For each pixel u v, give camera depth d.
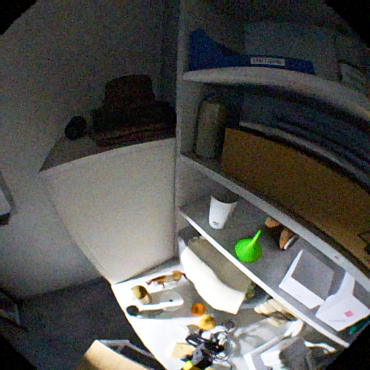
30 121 0.403
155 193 0.509
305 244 0.388
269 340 0.313
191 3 0.182
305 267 0.254
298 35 0.167
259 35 0.280
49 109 0.449
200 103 0.407
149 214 0.539
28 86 0.302
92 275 1.103
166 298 0.557
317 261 0.257
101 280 1.198
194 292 0.619
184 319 0.490
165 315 0.505
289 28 0.171
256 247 0.369
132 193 0.452
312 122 0.194
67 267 0.885
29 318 0.407
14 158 0.405
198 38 0.240
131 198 0.458
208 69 0.258
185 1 0.172
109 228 0.456
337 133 0.153
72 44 0.326
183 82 0.340
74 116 0.522
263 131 0.250
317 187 0.175
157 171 0.471
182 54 0.291
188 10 0.200
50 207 0.655
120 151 0.363
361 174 0.101
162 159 0.461
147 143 0.400
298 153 0.193
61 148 0.391
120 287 0.610
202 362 0.174
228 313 0.503
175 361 0.287
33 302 0.628
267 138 0.251
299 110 0.324
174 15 0.475
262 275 0.322
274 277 0.309
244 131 0.284
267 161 0.250
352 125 0.176
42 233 0.660
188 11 0.202
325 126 0.173
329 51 0.115
